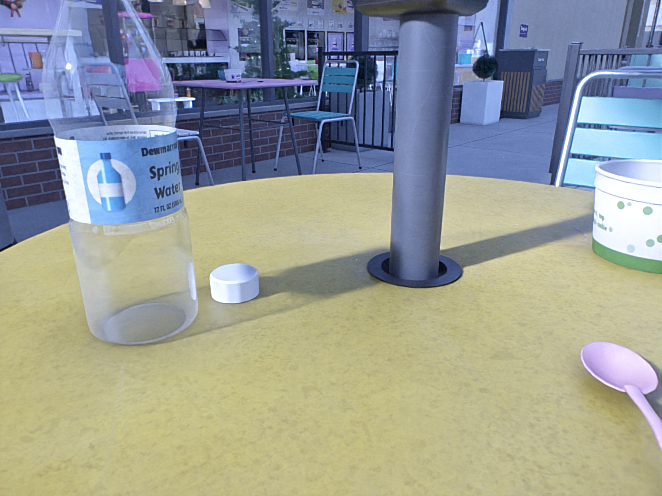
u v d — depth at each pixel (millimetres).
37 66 5992
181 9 12579
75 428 222
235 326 305
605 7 10930
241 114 3220
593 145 1090
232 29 11609
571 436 216
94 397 242
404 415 229
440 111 330
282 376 258
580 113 1101
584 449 209
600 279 369
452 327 304
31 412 232
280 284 362
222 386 250
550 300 337
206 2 11261
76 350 281
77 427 222
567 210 534
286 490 190
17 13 6359
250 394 244
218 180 3808
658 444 212
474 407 235
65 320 313
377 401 239
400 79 333
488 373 260
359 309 326
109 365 267
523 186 633
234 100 5149
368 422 225
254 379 255
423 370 262
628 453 207
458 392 245
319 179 671
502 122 7122
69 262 401
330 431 220
